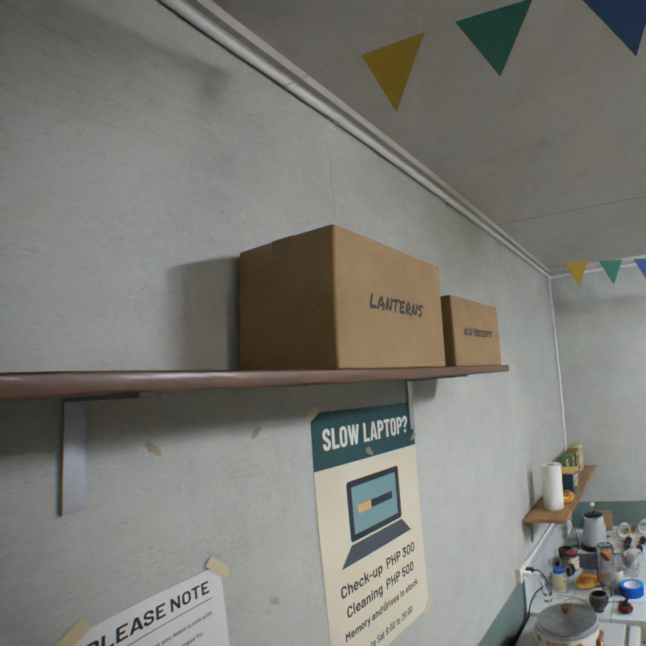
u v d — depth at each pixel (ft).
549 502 6.931
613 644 5.182
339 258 2.168
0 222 1.417
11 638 1.328
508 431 6.596
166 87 2.081
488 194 5.902
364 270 2.359
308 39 2.763
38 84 1.563
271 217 2.765
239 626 2.076
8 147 1.460
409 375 2.623
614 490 9.708
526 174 5.355
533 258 9.335
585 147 4.726
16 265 1.444
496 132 4.313
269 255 2.319
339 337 2.095
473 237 6.268
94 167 1.726
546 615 5.166
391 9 2.593
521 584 6.310
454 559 4.461
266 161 2.758
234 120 2.516
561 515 6.613
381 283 2.500
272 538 2.401
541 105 3.871
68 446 1.509
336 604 2.766
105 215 1.759
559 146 4.680
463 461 5.005
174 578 1.820
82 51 1.716
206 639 1.896
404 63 2.410
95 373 1.044
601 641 4.851
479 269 6.324
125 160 1.860
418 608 3.676
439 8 2.626
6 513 1.343
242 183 2.553
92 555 1.542
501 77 3.426
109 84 1.808
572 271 8.545
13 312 1.422
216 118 2.386
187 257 2.153
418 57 3.100
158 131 2.029
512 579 5.980
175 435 1.963
